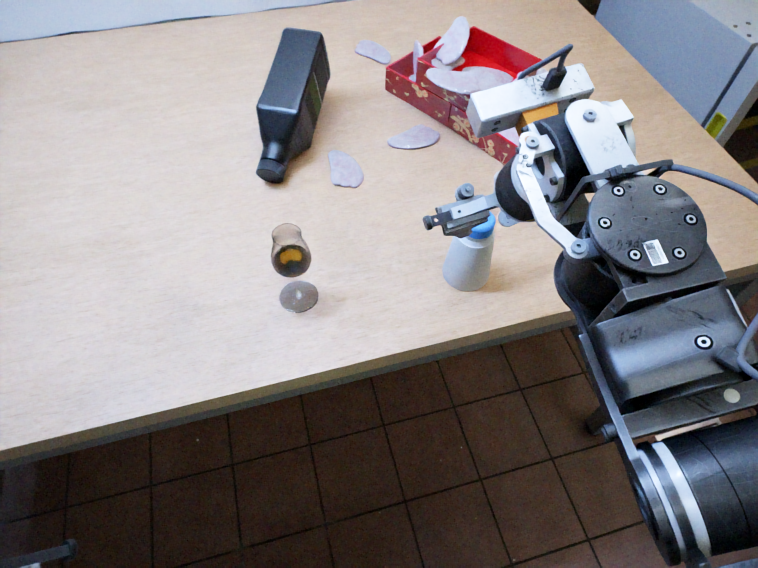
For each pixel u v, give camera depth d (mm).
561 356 1523
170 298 653
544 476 1321
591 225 283
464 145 840
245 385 588
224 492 1276
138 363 600
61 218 726
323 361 609
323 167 800
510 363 1505
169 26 1025
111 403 571
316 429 1376
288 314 645
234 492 1278
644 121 890
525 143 326
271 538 1220
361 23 1051
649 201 287
